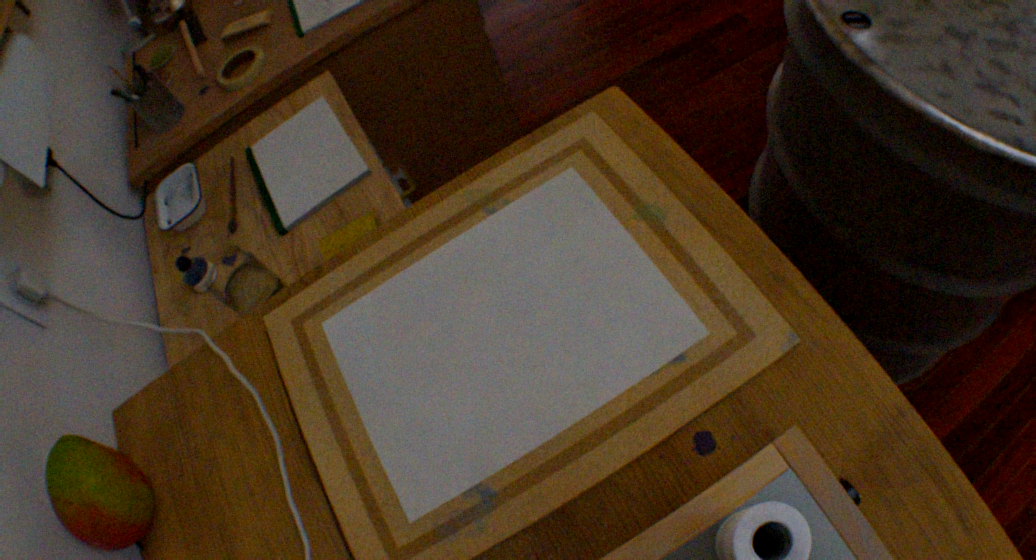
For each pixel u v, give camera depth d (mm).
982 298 760
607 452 453
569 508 451
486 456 471
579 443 461
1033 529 965
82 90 951
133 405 591
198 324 799
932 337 916
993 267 670
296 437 529
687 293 497
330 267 609
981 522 363
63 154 792
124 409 592
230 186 900
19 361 508
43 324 569
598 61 1839
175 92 1036
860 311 932
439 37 1102
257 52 975
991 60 567
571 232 547
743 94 1657
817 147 769
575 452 458
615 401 470
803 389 449
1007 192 533
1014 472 1034
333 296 576
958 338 935
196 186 887
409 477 476
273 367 570
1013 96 539
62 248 688
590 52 1866
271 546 485
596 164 577
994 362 1154
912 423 413
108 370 667
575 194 565
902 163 620
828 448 423
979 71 564
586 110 628
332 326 559
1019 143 512
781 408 447
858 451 416
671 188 561
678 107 1684
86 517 426
